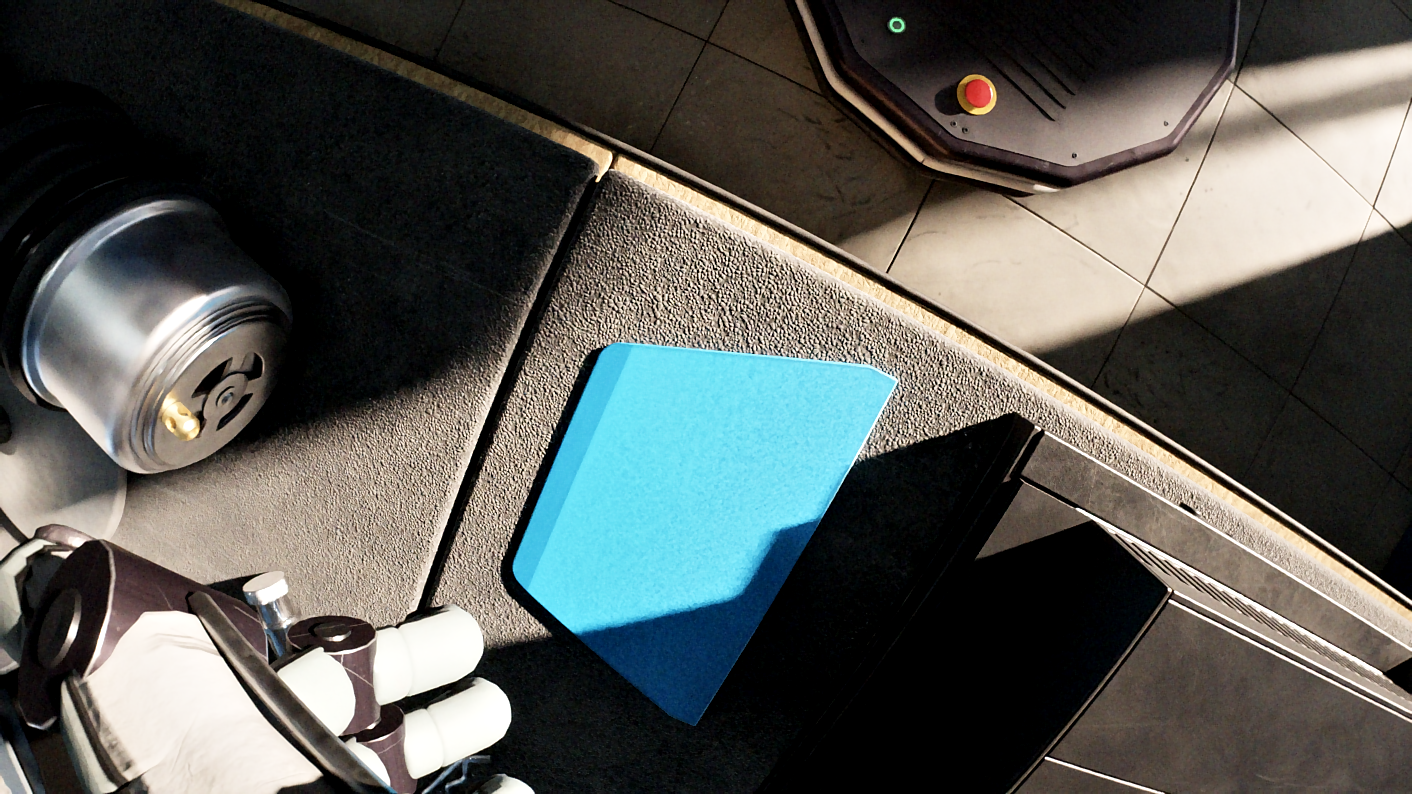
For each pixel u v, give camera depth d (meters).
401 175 0.197
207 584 0.237
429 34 0.941
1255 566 0.186
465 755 0.106
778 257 0.196
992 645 0.193
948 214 0.950
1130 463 0.200
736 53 0.925
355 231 0.202
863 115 0.840
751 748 0.232
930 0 0.658
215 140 0.199
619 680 0.229
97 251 0.134
